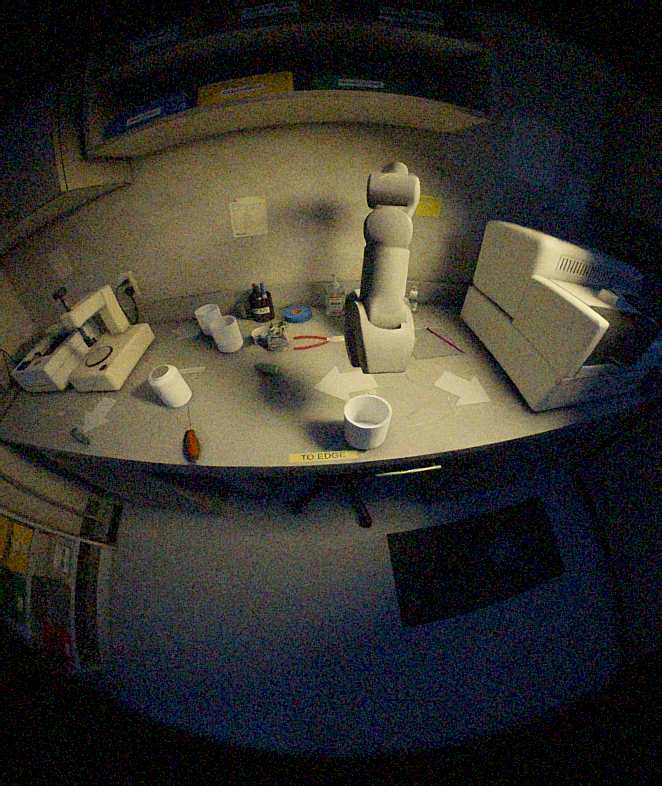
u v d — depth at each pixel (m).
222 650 0.474
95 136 0.184
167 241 0.627
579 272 0.415
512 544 0.893
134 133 0.217
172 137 0.320
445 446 0.460
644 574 0.338
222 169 0.488
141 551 0.816
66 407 0.499
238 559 0.890
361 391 0.574
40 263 0.506
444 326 0.788
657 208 0.286
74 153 0.183
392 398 0.557
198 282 0.765
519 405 0.531
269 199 0.589
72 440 0.419
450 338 0.734
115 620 0.427
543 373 0.455
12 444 0.498
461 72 0.213
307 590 0.794
